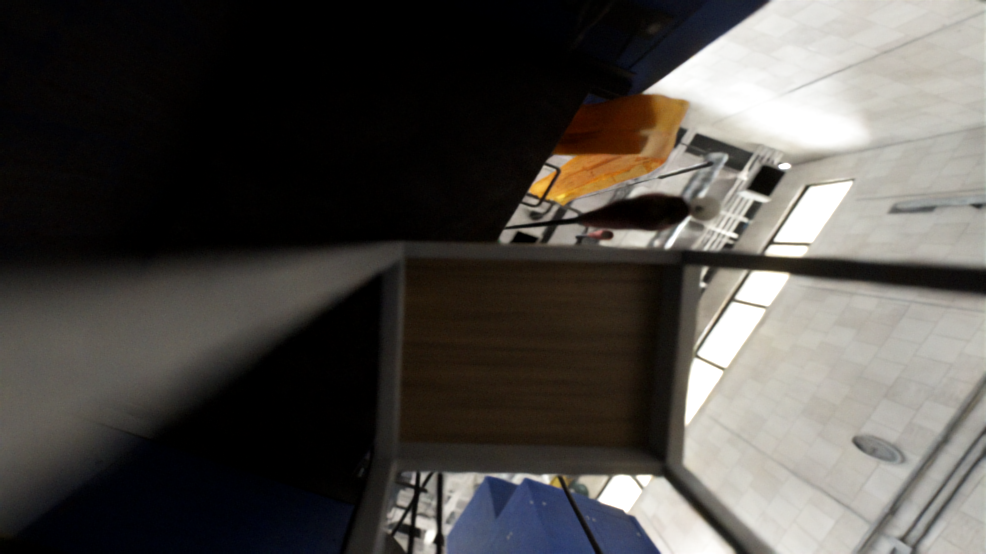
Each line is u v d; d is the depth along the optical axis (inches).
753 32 117.07
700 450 150.47
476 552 86.00
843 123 145.41
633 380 13.04
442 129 19.29
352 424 20.52
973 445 89.00
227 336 2.02
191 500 16.70
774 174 141.74
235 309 2.08
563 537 69.56
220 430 20.53
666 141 212.79
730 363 159.79
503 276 12.75
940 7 91.02
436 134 19.31
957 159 124.84
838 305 133.42
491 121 19.26
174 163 23.83
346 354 20.21
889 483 98.04
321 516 18.16
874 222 137.94
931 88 115.36
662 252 11.60
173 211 25.84
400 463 12.12
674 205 11.60
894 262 6.24
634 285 12.78
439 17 18.59
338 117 19.23
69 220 19.41
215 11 20.44
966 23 92.69
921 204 122.97
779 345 144.83
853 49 110.96
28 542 12.61
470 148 19.37
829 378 123.51
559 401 13.10
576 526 73.95
